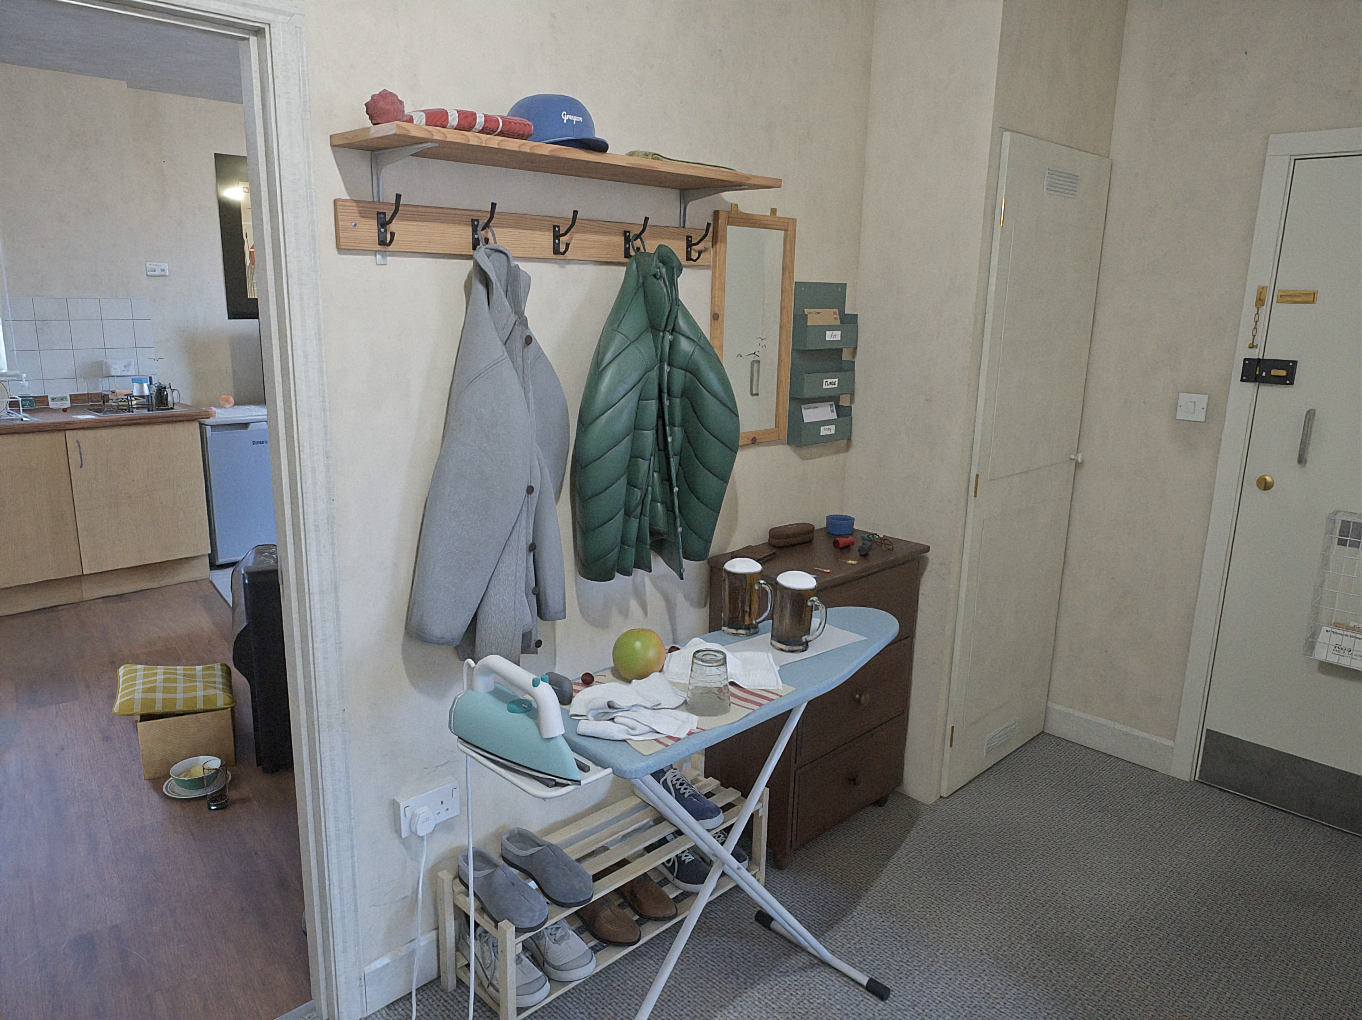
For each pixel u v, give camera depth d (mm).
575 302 2181
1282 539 2926
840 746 2711
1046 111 2762
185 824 2827
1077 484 3346
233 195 5548
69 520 4579
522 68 1975
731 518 2709
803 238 2713
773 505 2835
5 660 3991
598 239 2171
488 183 1967
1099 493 3297
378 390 1877
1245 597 3023
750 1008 2155
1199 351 3009
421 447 1967
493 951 2107
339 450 1842
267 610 2972
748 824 2695
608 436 2080
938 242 2722
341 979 2048
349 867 2010
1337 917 2522
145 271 5151
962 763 3097
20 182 4694
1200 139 2920
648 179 2139
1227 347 2951
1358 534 2781
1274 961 2348
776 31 2485
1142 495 3196
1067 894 2592
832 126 2714
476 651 1981
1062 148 2823
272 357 1760
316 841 1994
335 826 1971
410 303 1892
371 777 2024
